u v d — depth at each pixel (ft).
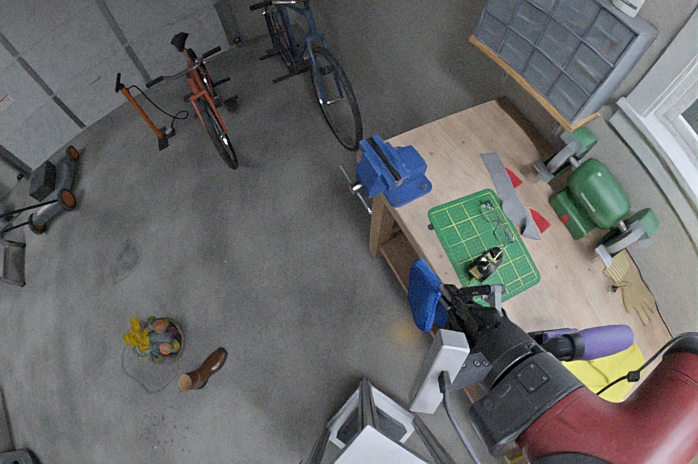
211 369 4.346
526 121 2.883
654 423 0.376
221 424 4.143
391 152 2.175
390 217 3.702
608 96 1.798
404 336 4.805
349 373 4.568
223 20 6.972
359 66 6.212
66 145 6.745
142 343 3.693
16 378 3.873
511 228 2.374
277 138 6.419
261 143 6.372
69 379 4.137
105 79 6.184
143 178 6.080
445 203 2.462
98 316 4.764
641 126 1.638
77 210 5.769
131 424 3.959
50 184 5.285
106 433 3.794
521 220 2.397
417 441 4.099
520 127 2.842
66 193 5.497
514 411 0.653
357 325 4.883
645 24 1.133
